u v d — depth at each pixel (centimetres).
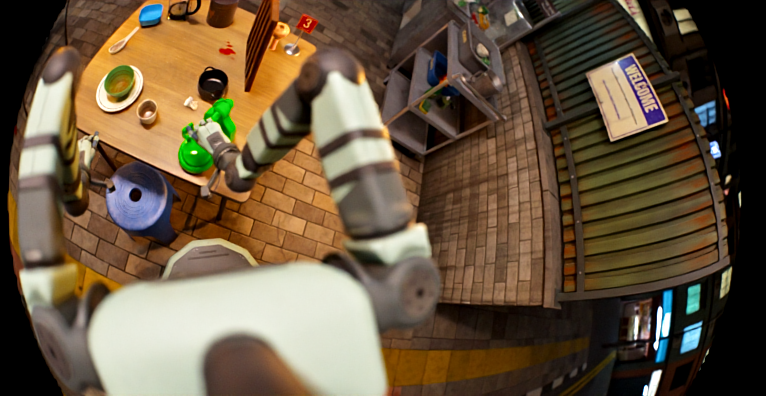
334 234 173.5
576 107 137.8
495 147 172.9
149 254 107.5
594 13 128.2
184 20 70.6
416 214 218.9
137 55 59.3
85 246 84.0
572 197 123.3
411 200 219.0
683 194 66.8
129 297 14.8
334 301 22.9
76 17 66.6
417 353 188.7
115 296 14.5
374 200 30.2
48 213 11.1
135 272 100.6
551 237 117.1
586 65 133.1
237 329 17.6
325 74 30.7
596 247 104.3
